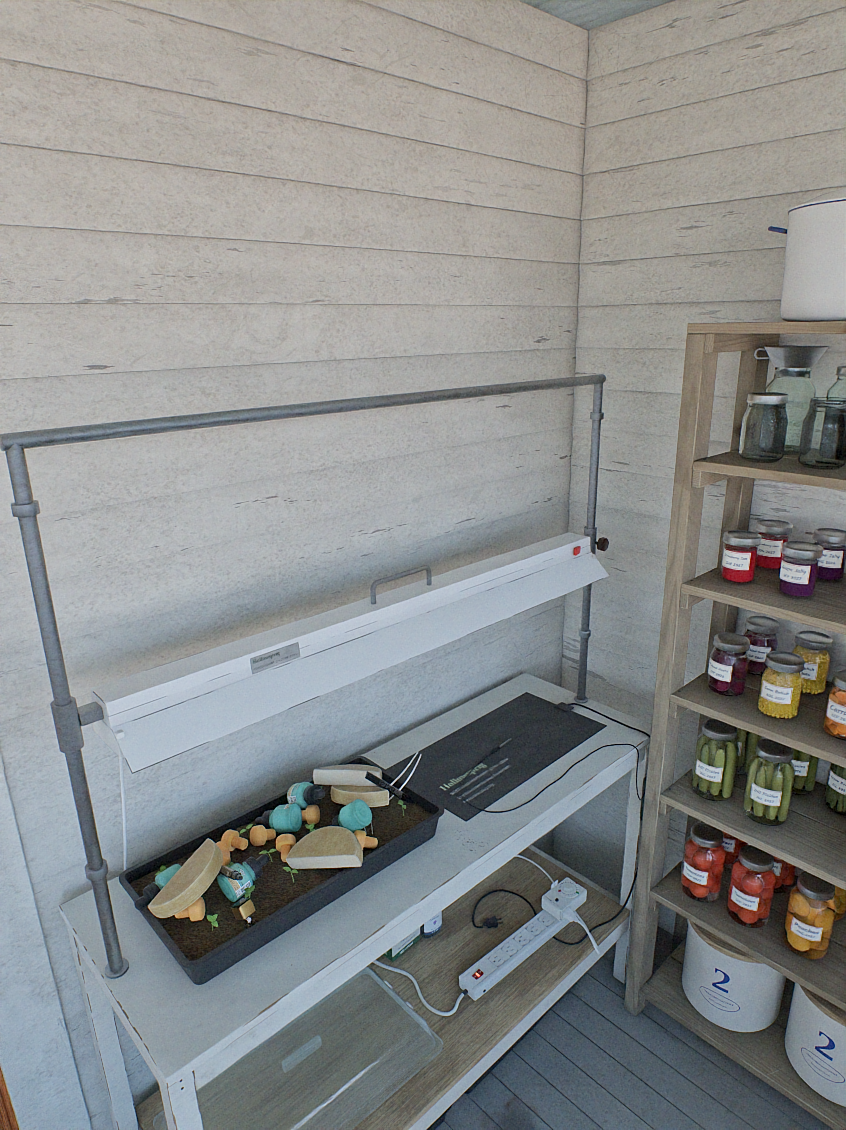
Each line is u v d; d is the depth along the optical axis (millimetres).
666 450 1832
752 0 1461
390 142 1422
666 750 1658
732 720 1507
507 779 1577
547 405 1932
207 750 1430
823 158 1435
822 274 1226
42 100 1010
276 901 1195
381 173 1417
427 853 1363
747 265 1590
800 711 1521
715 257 1638
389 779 1498
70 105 1035
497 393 1420
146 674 1067
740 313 1625
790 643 1711
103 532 1203
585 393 1970
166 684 1042
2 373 1047
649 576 1949
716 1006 1748
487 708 1878
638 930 1829
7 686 1150
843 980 1513
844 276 1202
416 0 1385
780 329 1267
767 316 1583
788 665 1443
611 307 1856
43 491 1123
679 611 1547
